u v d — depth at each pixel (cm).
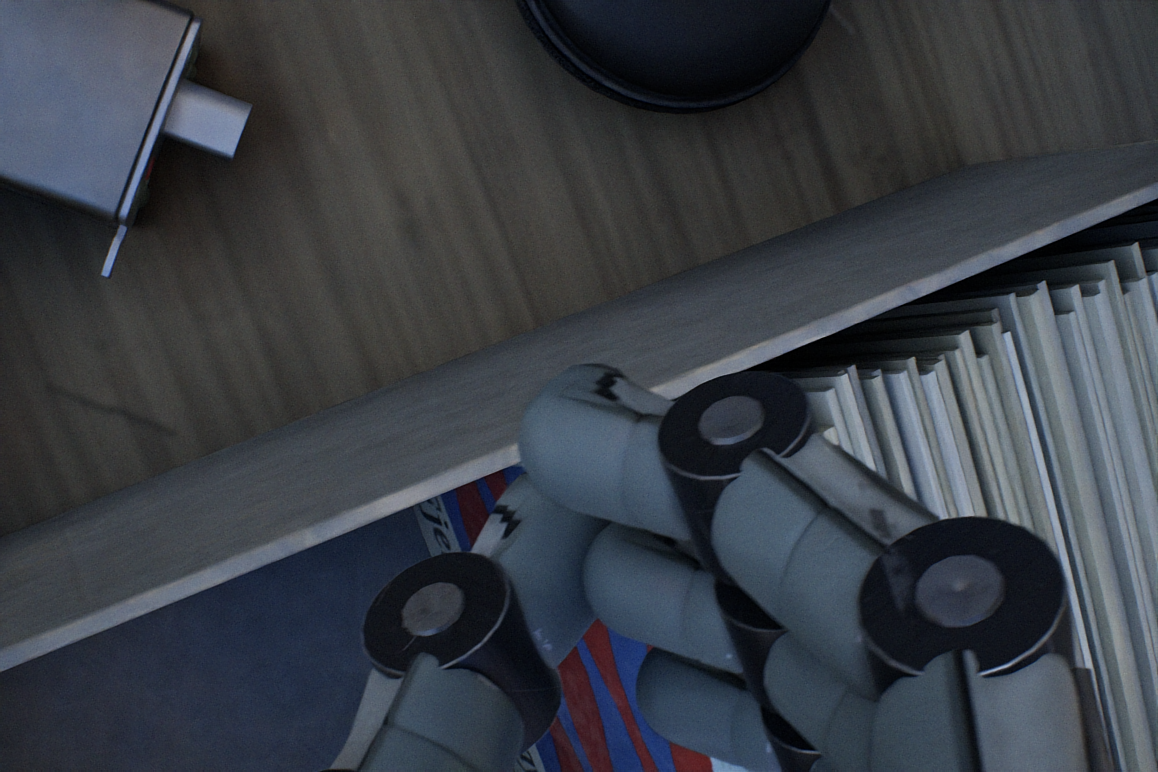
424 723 12.0
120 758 27.8
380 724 12.3
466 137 29.3
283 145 28.2
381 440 22.2
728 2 27.2
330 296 28.7
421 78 28.9
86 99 24.1
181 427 28.0
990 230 22.0
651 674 14.4
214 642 28.3
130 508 24.4
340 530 17.6
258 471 23.5
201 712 28.3
